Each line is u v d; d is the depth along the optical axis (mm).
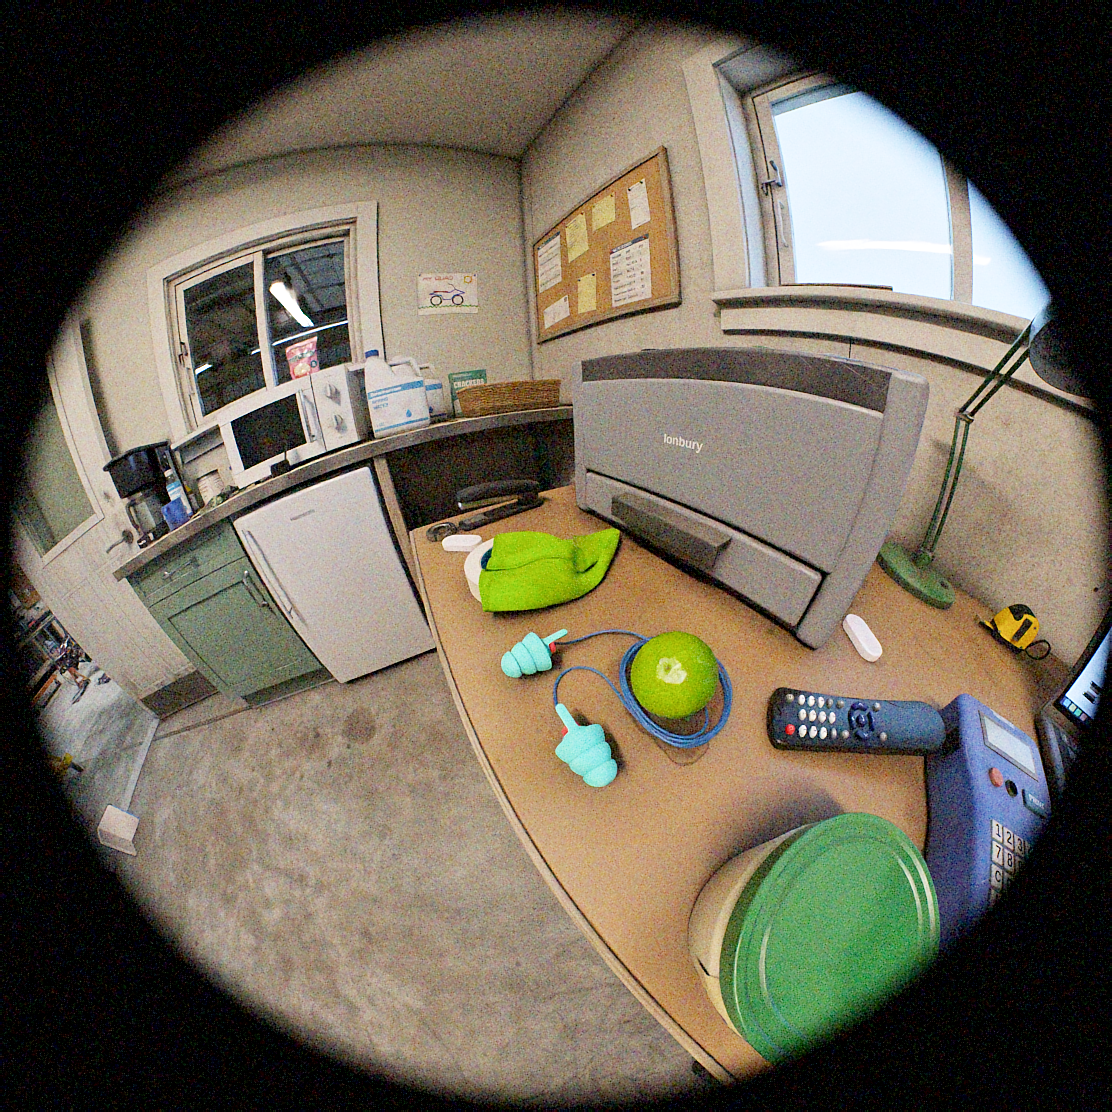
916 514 243
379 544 776
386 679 965
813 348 308
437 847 462
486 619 248
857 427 100
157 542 274
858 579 127
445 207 548
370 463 709
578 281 704
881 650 144
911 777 58
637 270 518
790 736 117
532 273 857
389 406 657
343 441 647
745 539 209
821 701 123
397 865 390
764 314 343
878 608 195
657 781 122
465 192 529
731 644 201
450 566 326
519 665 180
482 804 593
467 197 551
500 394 807
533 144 379
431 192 469
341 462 601
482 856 458
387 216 464
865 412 92
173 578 350
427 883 364
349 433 647
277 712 723
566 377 1022
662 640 145
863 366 80
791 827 76
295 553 617
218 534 443
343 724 759
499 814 570
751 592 216
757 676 171
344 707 823
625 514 301
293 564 623
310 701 813
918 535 246
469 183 502
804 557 164
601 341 783
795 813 82
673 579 282
